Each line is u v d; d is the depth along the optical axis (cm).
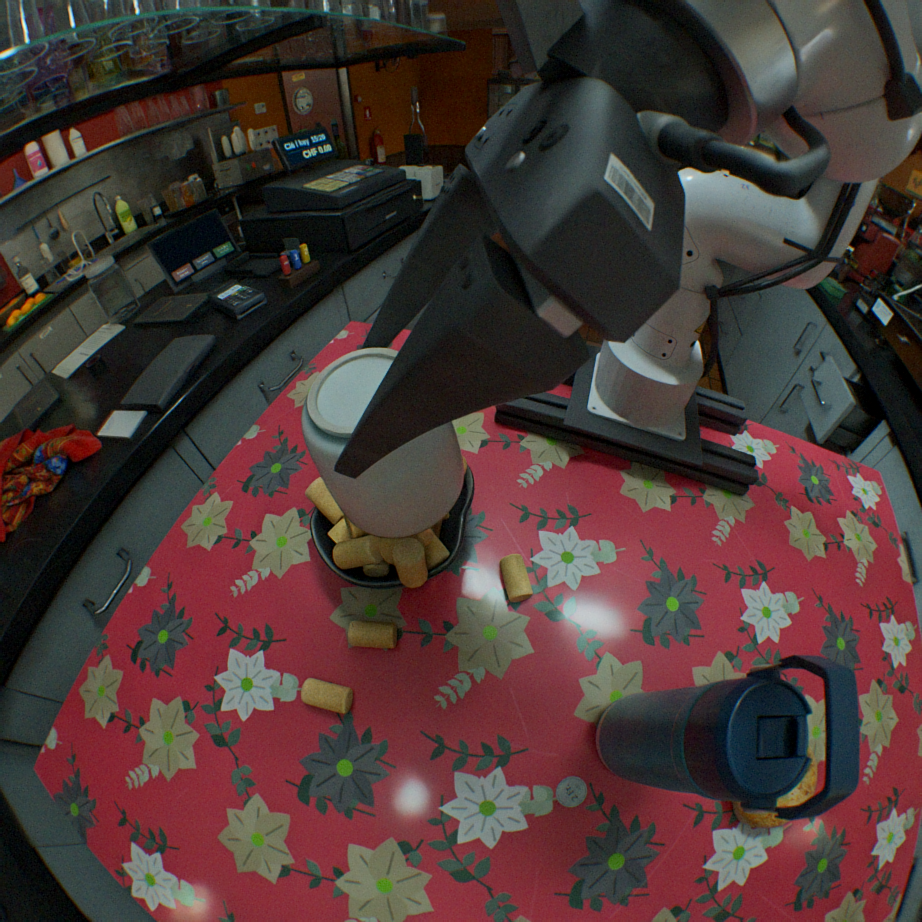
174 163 177.4
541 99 7.6
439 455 18.7
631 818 20.9
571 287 6.1
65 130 98.9
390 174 91.2
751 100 5.3
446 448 19.3
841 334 73.2
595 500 41.1
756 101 5.3
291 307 70.6
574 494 41.7
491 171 8.2
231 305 65.5
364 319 102.6
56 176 108.4
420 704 28.5
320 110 310.6
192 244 80.9
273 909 15.6
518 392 9.1
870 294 81.2
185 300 74.9
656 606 32.9
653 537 37.8
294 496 42.3
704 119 6.5
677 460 39.2
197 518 40.3
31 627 32.0
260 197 232.6
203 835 19.0
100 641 29.3
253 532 39.2
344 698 26.8
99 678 26.6
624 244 5.6
